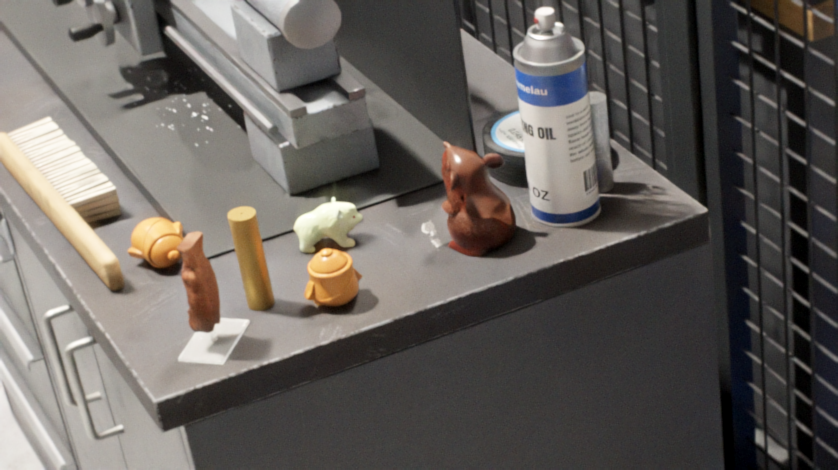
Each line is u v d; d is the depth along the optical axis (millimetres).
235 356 1865
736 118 2253
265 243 2027
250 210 1877
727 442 2551
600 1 2443
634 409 2082
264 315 1917
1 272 2578
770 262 2555
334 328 1886
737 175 2314
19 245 2349
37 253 2107
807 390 2522
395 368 1919
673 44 2265
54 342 2161
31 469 3058
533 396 2012
